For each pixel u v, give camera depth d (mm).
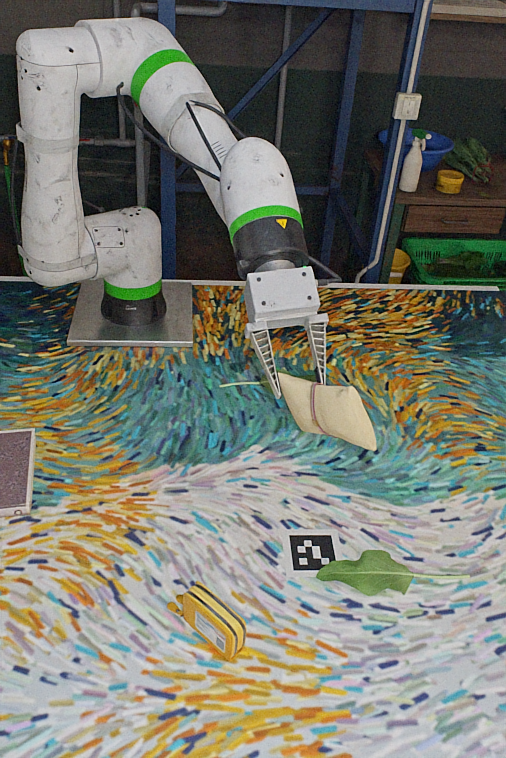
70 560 1062
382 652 971
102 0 2638
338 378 1497
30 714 867
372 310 1744
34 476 1200
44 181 1258
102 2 2642
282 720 883
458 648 984
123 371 1464
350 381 1491
